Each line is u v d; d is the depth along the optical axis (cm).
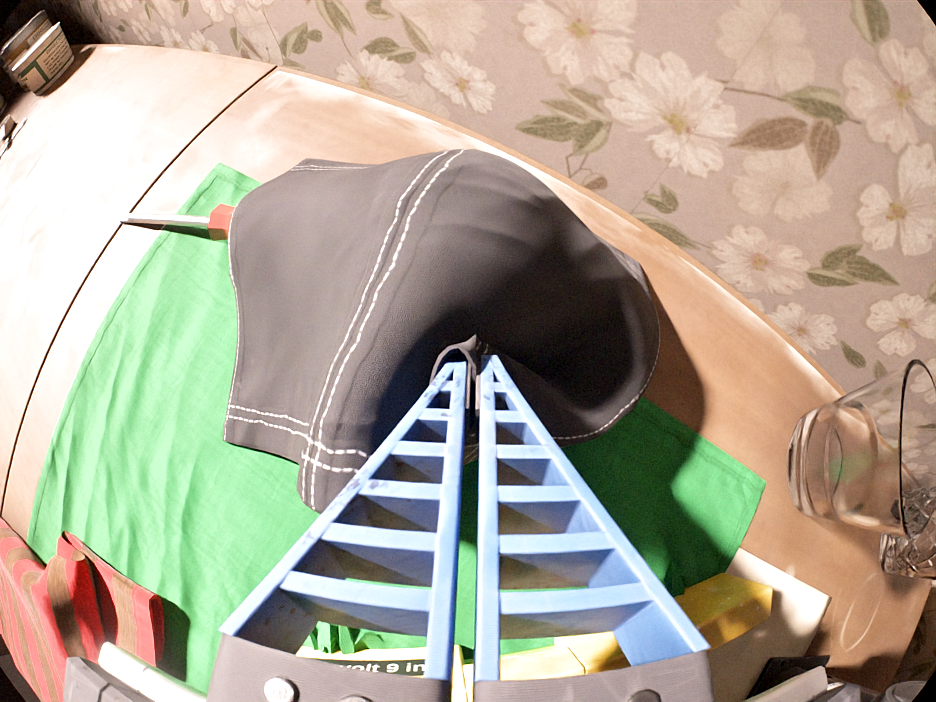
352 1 17.8
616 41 14.1
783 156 13.6
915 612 13.4
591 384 13.1
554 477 6.9
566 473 6.6
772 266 19.9
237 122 19.8
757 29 9.1
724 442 17.0
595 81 16.9
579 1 12.9
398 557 5.5
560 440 11.4
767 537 15.7
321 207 13.2
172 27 24.1
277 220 14.2
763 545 15.6
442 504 6.0
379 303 9.5
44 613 7.4
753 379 18.1
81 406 14.1
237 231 14.8
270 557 13.7
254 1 19.3
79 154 18.7
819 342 21.5
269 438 14.7
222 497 14.2
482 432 7.5
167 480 14.0
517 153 20.3
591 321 12.4
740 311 19.1
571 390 13.1
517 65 18.4
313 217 13.3
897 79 5.5
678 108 15.5
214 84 20.9
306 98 20.6
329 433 8.8
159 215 16.6
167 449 14.4
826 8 5.8
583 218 19.5
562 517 6.4
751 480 16.5
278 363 15.2
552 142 22.7
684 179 19.3
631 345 13.1
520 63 18.2
